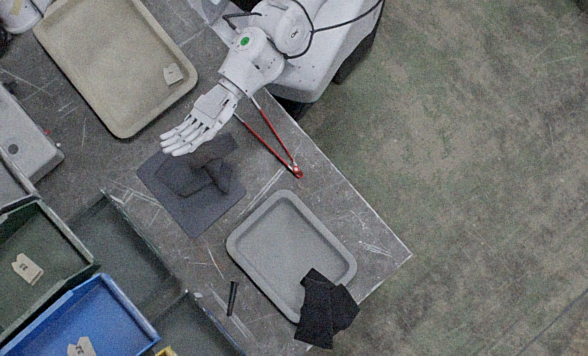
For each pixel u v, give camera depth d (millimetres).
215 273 1917
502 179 2817
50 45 1947
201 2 2520
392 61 2867
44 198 1937
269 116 1964
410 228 2794
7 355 1395
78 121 1960
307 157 1952
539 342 2749
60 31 1983
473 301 2765
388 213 2800
